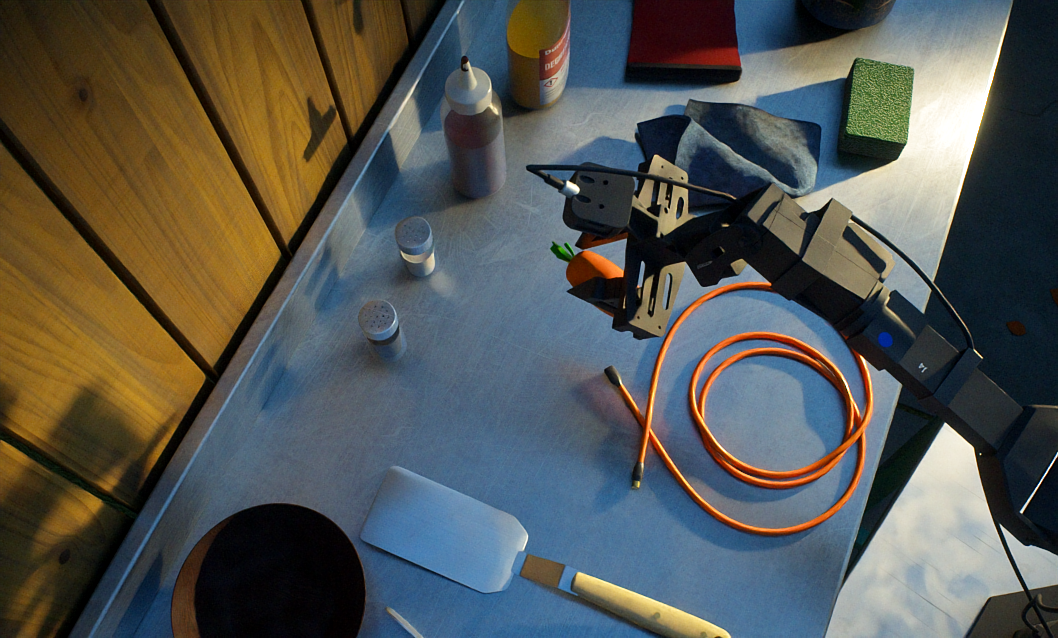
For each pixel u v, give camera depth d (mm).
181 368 895
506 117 1159
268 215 948
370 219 1102
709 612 921
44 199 643
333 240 1026
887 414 997
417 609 928
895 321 710
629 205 739
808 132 1114
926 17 1205
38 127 613
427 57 1098
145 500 922
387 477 956
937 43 1188
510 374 1024
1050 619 1018
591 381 1019
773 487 964
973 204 2122
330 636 912
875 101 1112
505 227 1098
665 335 1038
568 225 747
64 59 612
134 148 713
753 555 942
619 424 999
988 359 1974
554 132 1149
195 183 805
